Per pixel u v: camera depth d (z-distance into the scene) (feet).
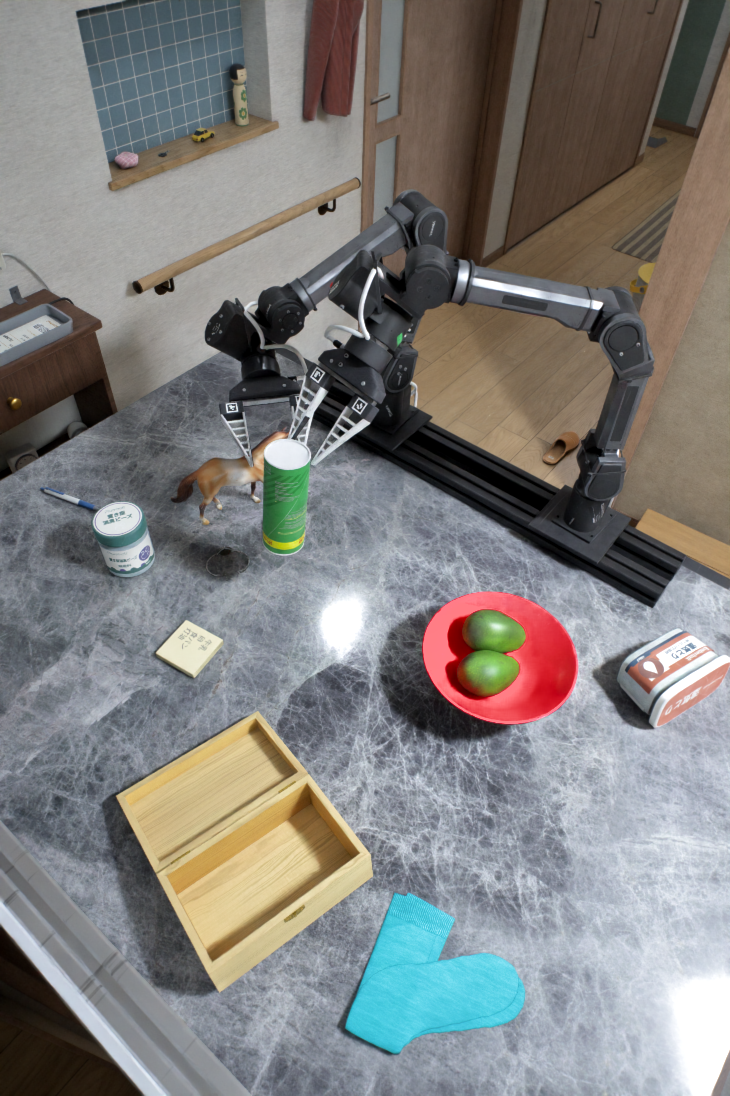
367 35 7.543
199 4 6.256
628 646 3.869
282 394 3.842
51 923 1.003
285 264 8.353
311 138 7.685
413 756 3.411
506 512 4.345
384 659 3.762
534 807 3.267
